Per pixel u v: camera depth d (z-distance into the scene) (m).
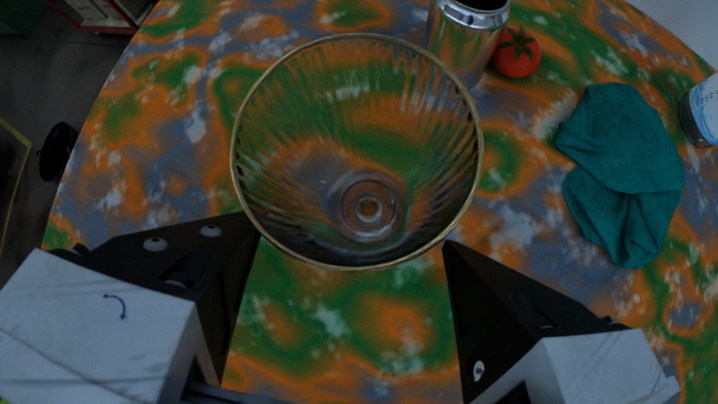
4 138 1.577
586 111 0.272
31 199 1.392
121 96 0.355
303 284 0.286
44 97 1.559
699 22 0.239
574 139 0.262
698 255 0.237
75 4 1.224
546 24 0.316
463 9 0.195
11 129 1.576
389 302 0.275
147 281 0.052
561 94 0.296
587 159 0.270
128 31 1.329
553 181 0.280
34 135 1.498
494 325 0.075
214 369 0.064
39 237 1.328
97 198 0.328
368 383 0.262
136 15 1.302
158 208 0.315
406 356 0.264
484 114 0.300
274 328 0.280
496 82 0.306
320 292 0.283
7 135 1.574
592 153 0.274
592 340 0.055
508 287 0.082
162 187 0.319
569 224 0.270
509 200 0.282
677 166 0.242
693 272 0.235
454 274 0.107
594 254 0.261
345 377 0.265
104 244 0.060
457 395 0.251
